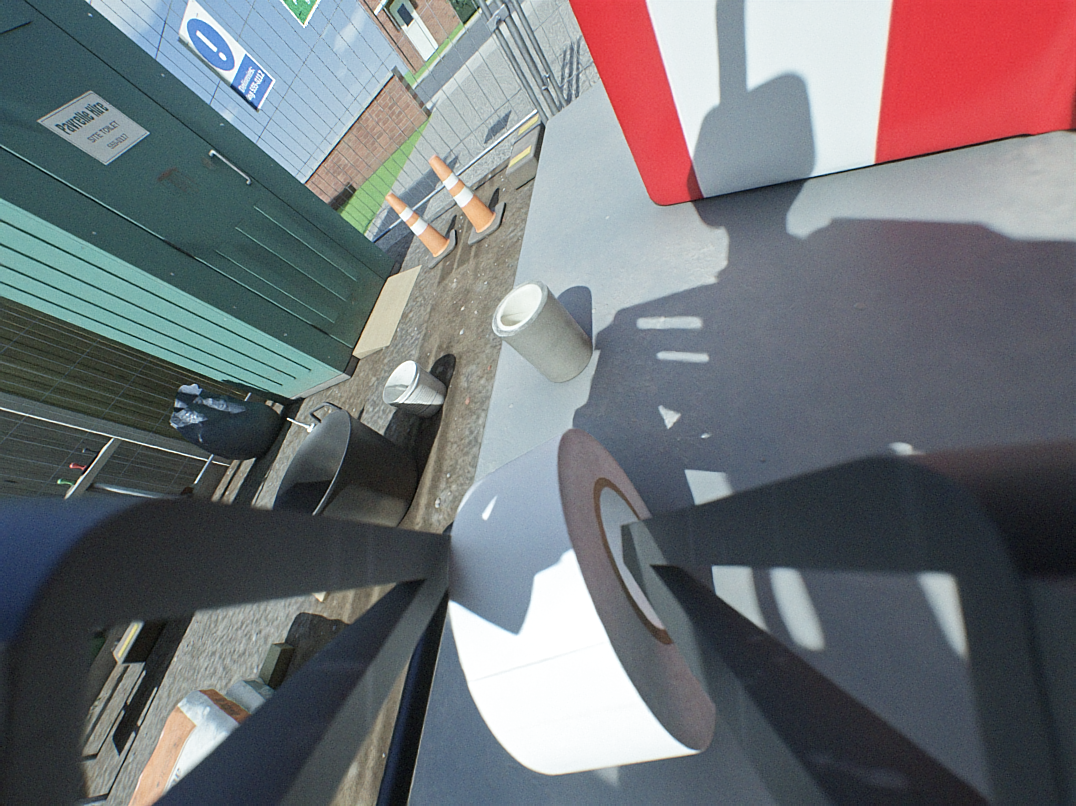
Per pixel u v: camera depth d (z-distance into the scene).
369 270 2.562
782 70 0.136
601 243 0.247
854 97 0.133
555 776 0.118
